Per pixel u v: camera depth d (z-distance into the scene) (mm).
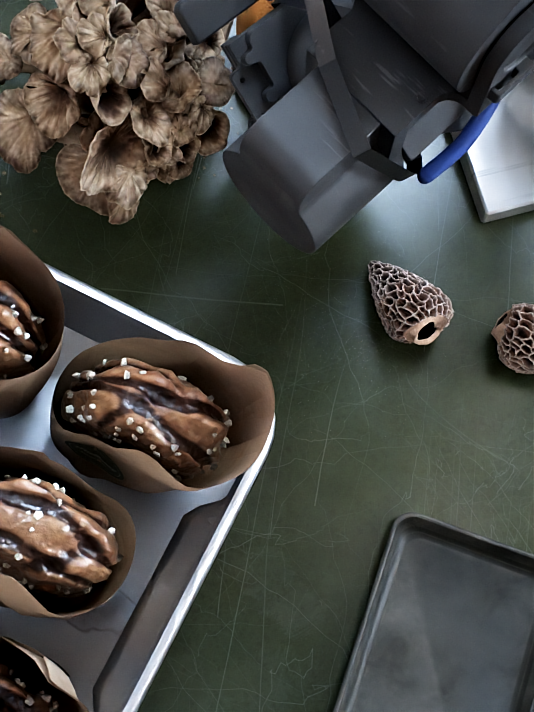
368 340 761
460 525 735
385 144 527
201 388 674
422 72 519
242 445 629
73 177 682
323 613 718
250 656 710
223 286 764
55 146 781
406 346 761
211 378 637
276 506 732
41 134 680
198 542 665
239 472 590
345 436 745
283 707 704
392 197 785
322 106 516
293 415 746
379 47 521
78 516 562
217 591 718
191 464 604
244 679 707
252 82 628
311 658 711
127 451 576
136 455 578
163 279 763
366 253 775
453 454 746
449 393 755
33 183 774
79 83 634
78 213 771
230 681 706
